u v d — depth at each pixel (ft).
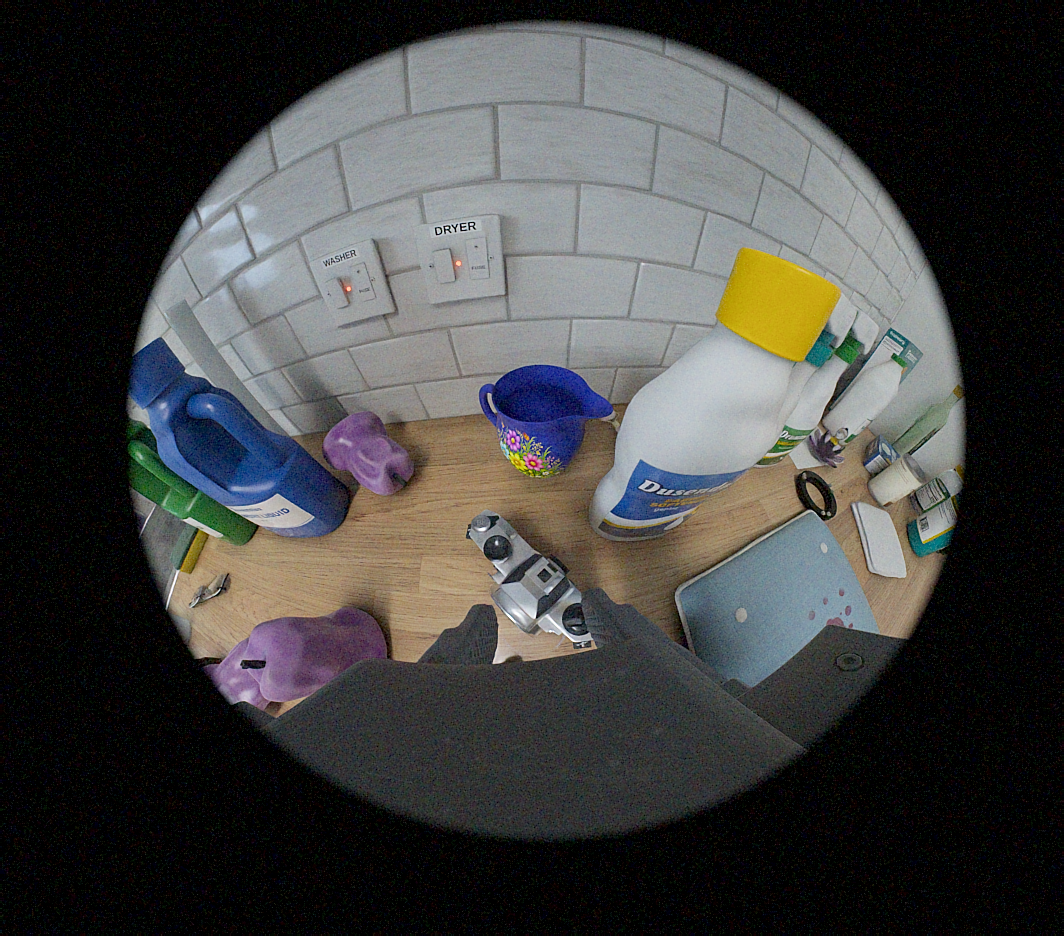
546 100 0.277
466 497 0.889
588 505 0.872
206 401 0.269
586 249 0.656
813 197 0.360
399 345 0.833
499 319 0.828
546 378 0.857
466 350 0.908
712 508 0.835
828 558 0.503
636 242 0.638
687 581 0.617
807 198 0.377
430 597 0.623
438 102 0.239
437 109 0.257
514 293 0.757
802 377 0.437
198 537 0.465
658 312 0.858
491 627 0.292
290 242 0.405
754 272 0.192
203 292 0.324
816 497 0.802
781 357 0.224
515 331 0.876
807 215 0.432
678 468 0.380
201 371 0.545
